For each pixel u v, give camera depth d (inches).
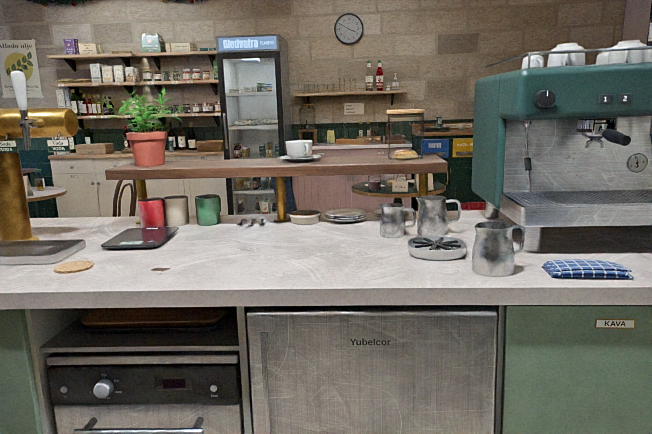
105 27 214.40
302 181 203.77
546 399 45.21
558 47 54.10
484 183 62.80
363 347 44.59
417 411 45.56
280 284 45.08
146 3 211.49
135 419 49.33
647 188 56.64
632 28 197.02
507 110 52.98
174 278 47.63
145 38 206.19
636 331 43.47
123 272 49.92
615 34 204.08
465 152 197.03
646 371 44.15
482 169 63.68
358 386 45.39
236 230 65.58
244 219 69.83
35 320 47.74
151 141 67.53
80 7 213.33
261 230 65.17
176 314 52.39
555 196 54.91
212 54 207.16
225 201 209.03
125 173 65.54
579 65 49.66
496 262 45.01
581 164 56.49
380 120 215.75
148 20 212.86
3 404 48.33
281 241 59.52
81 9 213.47
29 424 48.62
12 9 215.09
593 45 205.31
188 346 47.33
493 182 58.70
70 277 48.96
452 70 210.07
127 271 50.19
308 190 204.39
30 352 47.70
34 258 53.27
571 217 49.97
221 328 50.85
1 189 59.85
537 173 56.95
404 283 44.39
